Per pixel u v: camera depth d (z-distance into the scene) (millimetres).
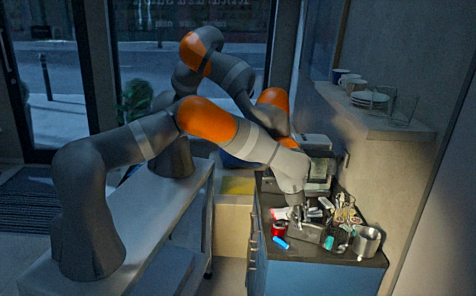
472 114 874
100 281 1119
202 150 3692
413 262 1104
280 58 3179
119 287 1095
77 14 3233
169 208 1511
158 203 1549
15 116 3787
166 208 1511
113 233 1161
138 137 1026
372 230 1283
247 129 1110
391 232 1251
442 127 990
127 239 1316
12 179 3686
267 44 3217
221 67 1265
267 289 1365
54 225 1160
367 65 1525
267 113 1196
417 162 1107
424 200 1054
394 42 1292
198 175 1796
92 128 3749
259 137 1125
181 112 1045
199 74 1454
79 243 1086
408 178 1155
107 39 3284
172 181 1737
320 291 1338
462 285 882
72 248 1099
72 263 1112
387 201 1290
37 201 3279
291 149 1175
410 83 1169
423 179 1070
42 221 2980
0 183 3616
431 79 1052
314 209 1534
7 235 2812
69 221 1047
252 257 1946
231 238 2267
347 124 1734
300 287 1341
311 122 2426
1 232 2841
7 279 2367
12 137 3894
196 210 3137
